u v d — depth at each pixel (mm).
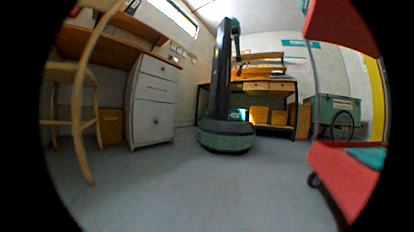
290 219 103
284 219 112
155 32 680
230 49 728
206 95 2177
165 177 316
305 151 578
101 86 437
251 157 598
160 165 396
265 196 232
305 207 117
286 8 762
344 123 456
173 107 723
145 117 509
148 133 531
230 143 606
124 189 165
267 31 1603
